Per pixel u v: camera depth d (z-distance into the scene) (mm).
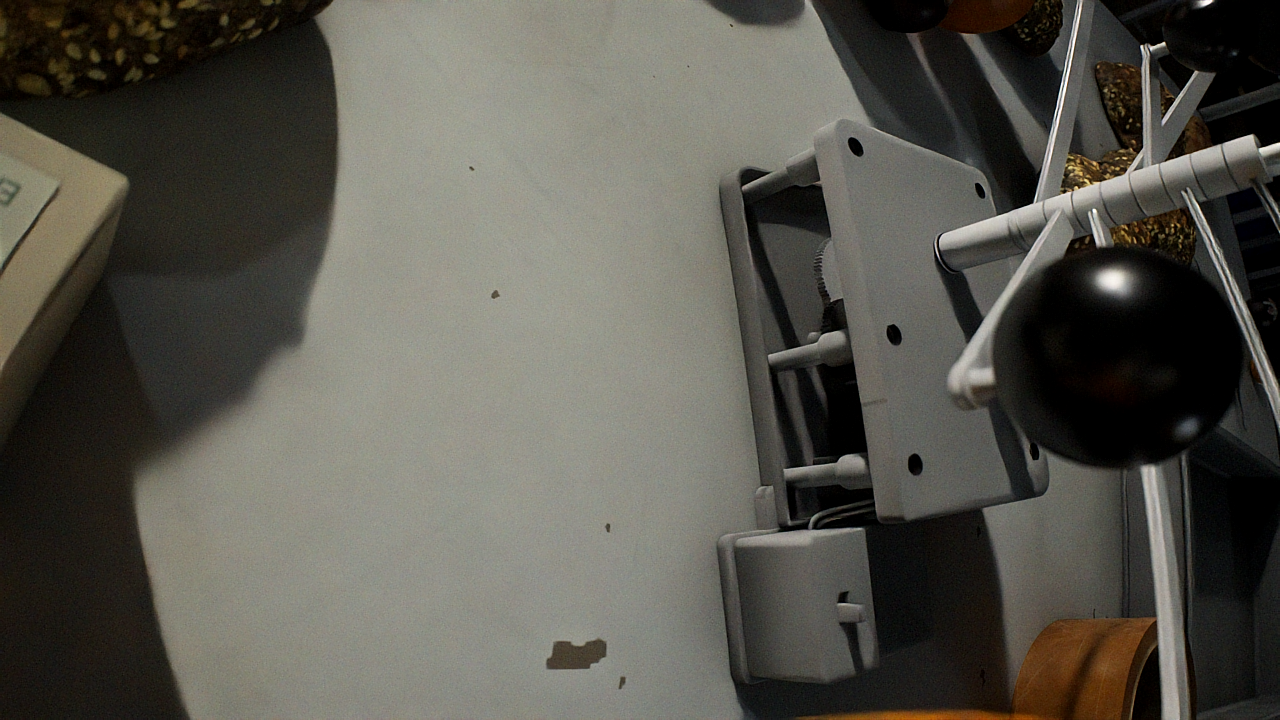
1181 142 570
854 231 221
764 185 255
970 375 111
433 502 184
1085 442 89
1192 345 81
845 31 345
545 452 205
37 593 130
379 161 195
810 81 316
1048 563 345
